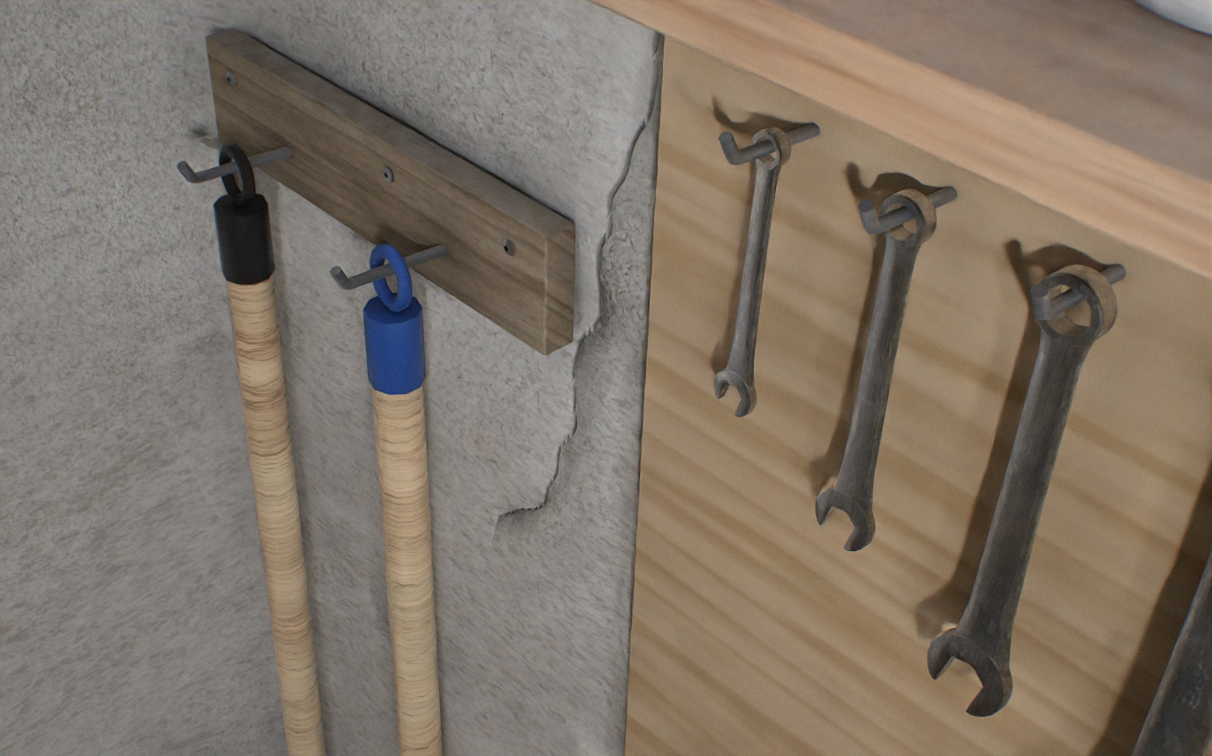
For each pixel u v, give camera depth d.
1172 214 0.309
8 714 1.248
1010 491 0.604
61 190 1.066
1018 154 0.330
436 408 1.065
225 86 1.042
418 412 0.952
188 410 1.235
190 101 1.104
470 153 0.918
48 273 1.094
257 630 1.410
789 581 0.787
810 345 0.706
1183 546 0.597
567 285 0.875
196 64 1.091
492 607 1.119
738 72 0.671
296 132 0.997
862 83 0.354
